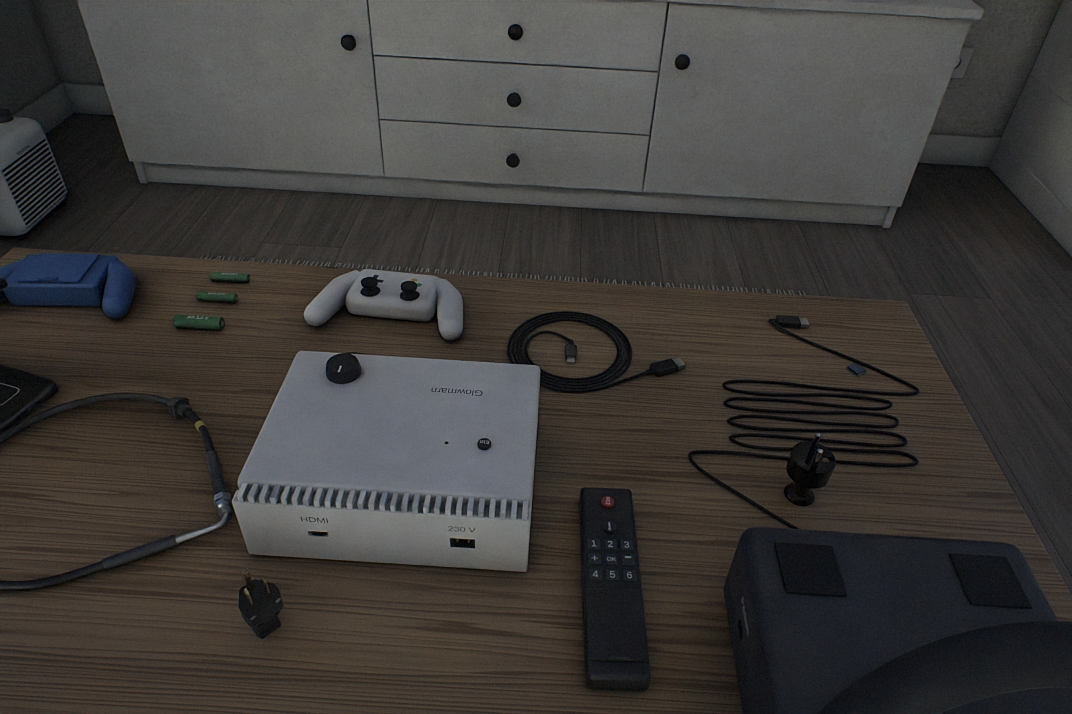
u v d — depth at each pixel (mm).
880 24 1658
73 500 634
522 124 1838
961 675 331
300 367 663
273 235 1836
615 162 1889
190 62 1780
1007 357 1585
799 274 1800
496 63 1749
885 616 485
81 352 780
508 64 1749
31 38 2152
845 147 1837
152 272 896
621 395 764
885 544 529
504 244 1849
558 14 1675
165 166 1989
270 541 585
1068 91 1968
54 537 605
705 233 1931
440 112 1829
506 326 844
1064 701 446
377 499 564
